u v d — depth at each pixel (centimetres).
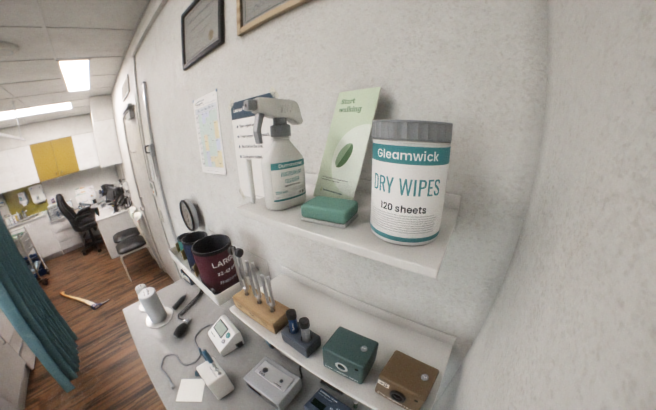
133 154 190.7
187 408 52.7
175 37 72.2
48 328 89.3
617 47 6.7
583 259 10.4
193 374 65.2
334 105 42.1
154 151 126.2
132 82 133.6
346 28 34.6
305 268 64.4
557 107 17.5
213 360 61.8
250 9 44.7
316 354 43.8
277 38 44.0
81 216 271.9
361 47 34.6
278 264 72.5
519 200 28.0
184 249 75.5
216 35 55.3
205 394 58.7
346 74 38.3
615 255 7.2
